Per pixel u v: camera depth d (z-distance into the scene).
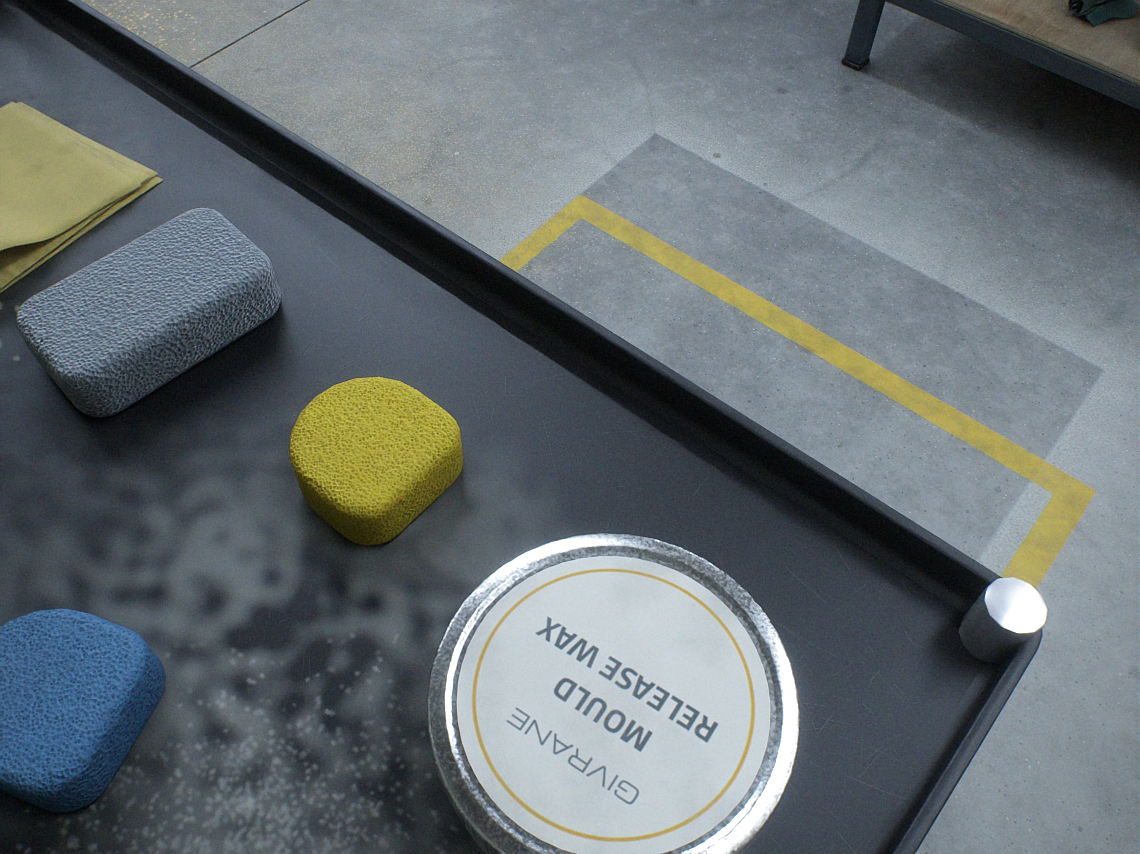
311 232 0.553
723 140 1.915
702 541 0.442
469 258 0.518
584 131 1.928
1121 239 1.768
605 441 0.473
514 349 0.505
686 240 1.757
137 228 0.554
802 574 0.433
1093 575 1.382
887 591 0.429
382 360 0.501
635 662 0.352
